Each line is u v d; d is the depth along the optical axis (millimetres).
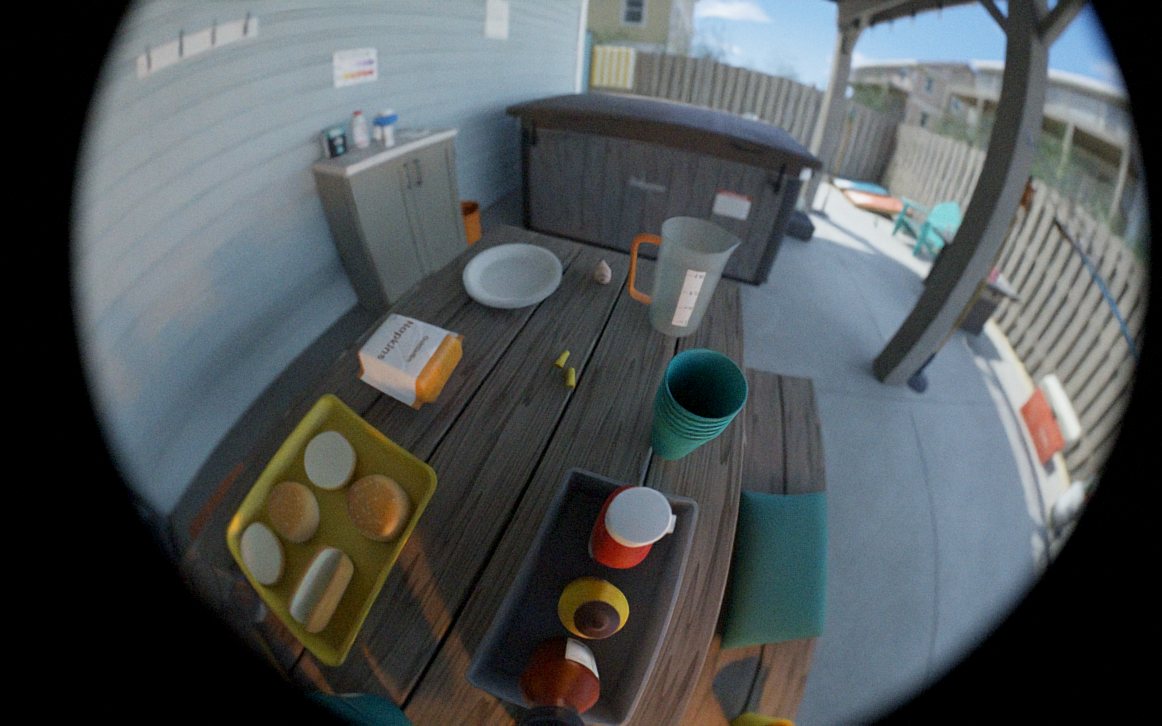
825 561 318
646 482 338
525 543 249
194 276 428
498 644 121
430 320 541
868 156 4845
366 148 1143
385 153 1064
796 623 206
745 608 271
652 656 106
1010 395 805
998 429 651
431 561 197
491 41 1966
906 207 2984
